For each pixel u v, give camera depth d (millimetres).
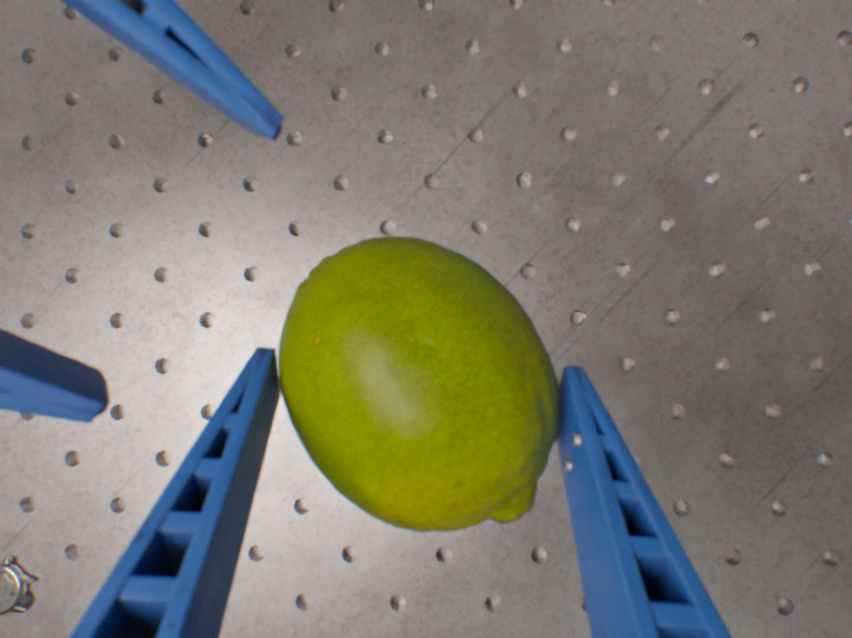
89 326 499
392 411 115
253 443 123
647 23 496
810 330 478
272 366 136
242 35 507
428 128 497
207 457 114
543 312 486
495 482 121
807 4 492
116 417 501
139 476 491
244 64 506
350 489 127
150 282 499
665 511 475
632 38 495
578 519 122
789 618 467
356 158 498
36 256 503
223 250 498
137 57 509
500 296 129
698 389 479
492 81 498
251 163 501
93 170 505
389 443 116
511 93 497
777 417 479
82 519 491
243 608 482
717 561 472
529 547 477
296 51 517
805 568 469
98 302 499
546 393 127
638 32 495
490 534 479
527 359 125
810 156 485
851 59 488
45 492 493
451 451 116
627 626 94
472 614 476
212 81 96
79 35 512
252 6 517
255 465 125
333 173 498
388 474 119
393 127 498
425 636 476
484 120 496
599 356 483
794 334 479
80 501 491
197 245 499
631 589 96
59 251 503
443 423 115
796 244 482
